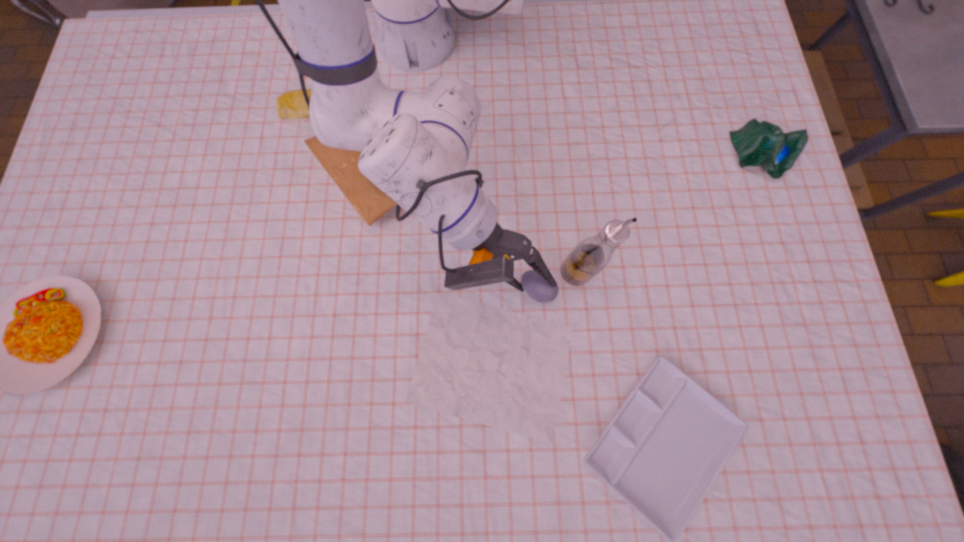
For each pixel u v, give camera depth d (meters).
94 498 0.603
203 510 0.595
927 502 0.579
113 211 0.752
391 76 0.837
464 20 0.880
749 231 0.714
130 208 0.753
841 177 0.744
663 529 0.559
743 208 0.728
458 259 0.709
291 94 0.781
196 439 0.626
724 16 0.869
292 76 0.842
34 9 1.874
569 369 0.647
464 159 0.489
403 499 0.594
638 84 0.818
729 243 0.708
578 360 0.651
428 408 0.632
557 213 0.733
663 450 0.601
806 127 0.778
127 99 0.832
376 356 0.660
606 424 0.620
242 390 0.647
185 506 0.597
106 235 0.737
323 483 0.603
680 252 0.705
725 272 0.692
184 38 0.881
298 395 0.643
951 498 0.580
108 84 0.845
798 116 0.787
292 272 0.708
